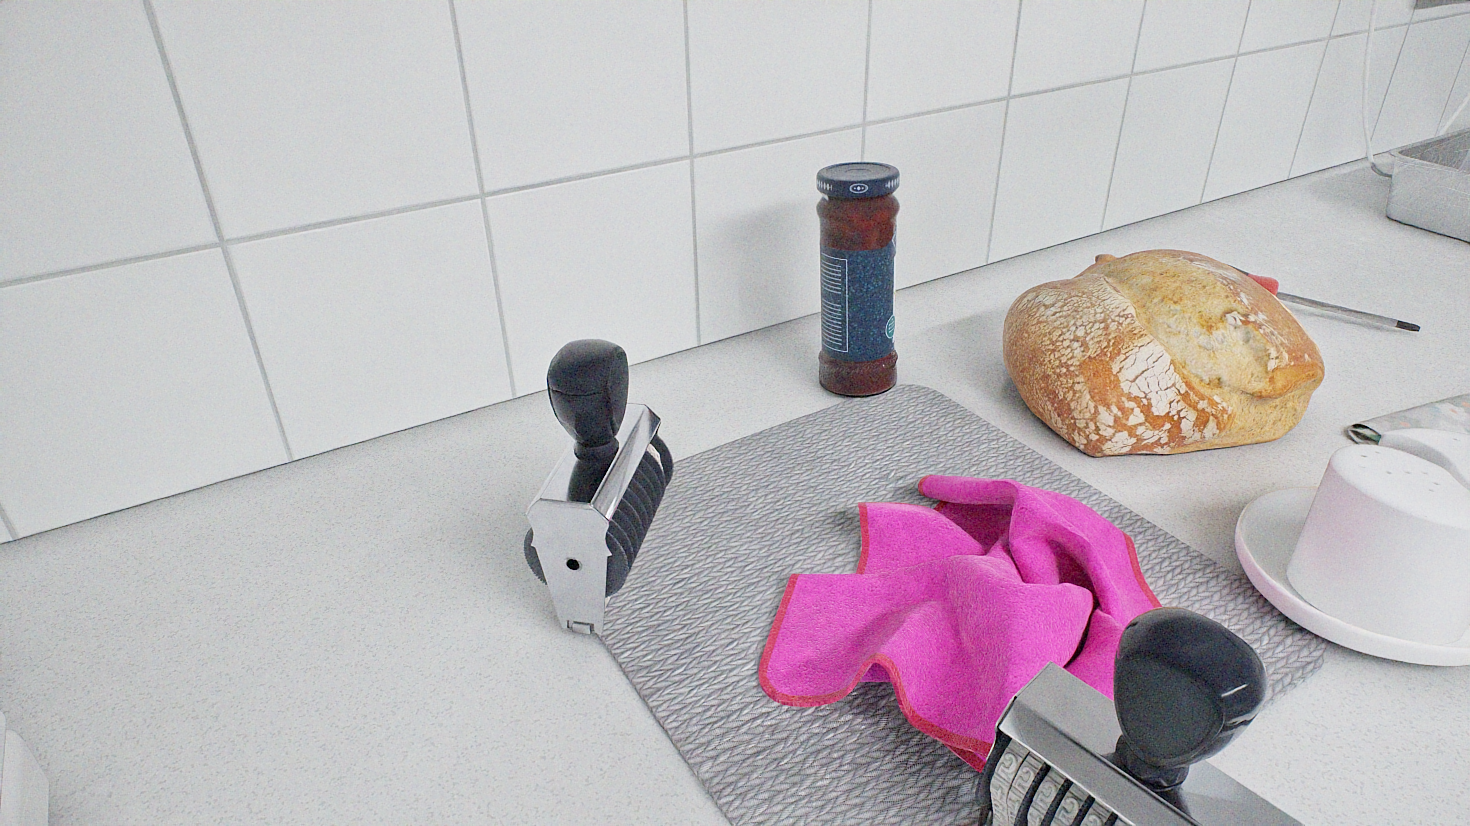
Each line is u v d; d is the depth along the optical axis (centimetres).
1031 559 47.7
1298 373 58.3
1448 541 42.2
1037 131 83.0
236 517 56.8
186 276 53.6
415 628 48.7
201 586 51.7
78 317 51.7
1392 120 112.5
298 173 54.2
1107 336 59.1
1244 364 57.8
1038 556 47.8
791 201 72.8
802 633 47.0
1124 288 61.3
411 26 53.8
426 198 58.5
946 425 63.8
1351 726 42.6
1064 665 45.1
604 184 64.2
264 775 41.2
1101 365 58.8
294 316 57.6
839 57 69.3
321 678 45.9
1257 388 57.7
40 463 54.0
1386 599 44.7
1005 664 40.4
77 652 47.6
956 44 74.2
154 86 48.9
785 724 42.8
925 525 51.2
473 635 48.2
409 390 63.6
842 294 63.7
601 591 45.7
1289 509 54.3
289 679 45.9
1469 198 88.8
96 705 44.7
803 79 68.5
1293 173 106.7
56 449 54.1
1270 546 51.9
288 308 57.2
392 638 48.1
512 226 62.2
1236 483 58.3
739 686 44.7
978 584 43.8
